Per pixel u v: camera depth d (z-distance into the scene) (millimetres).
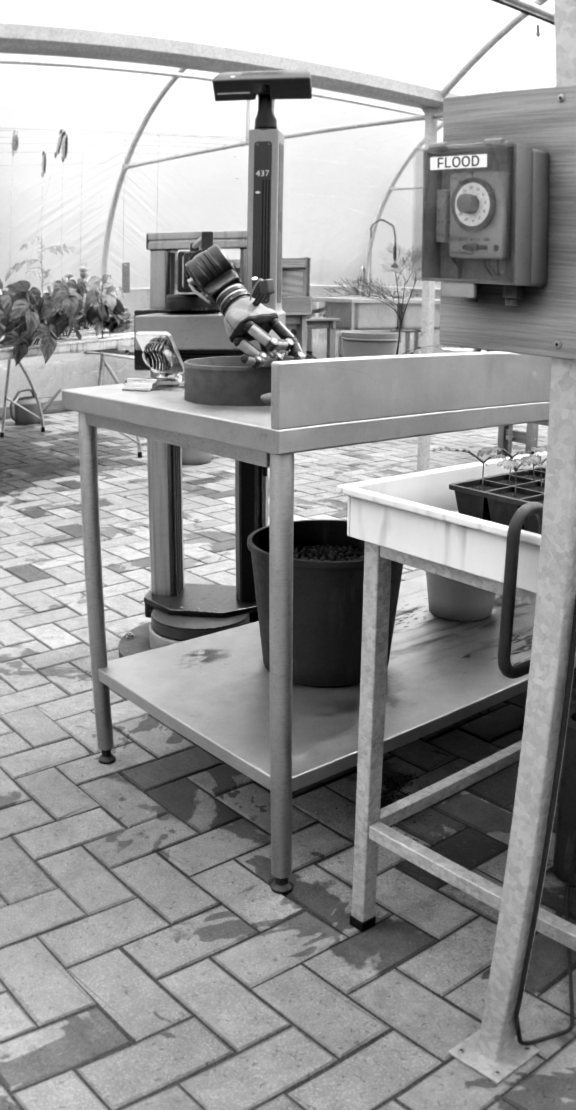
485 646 2269
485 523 1201
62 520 4321
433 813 1995
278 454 1446
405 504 1299
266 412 1608
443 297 1090
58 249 6118
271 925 1618
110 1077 1225
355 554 2150
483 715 2467
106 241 7529
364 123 5183
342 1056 1298
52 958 1488
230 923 1616
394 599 2052
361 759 1517
